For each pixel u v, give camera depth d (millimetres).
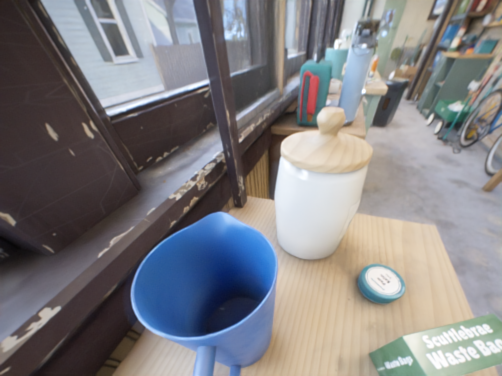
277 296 276
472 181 2128
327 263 316
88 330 229
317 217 240
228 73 263
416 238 354
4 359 139
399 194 1962
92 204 220
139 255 233
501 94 2261
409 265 312
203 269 183
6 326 148
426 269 307
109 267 200
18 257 194
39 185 175
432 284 288
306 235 269
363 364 219
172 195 271
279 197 261
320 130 214
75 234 210
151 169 322
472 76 3134
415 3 6067
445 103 3253
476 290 1220
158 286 138
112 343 264
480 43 3041
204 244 165
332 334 241
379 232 365
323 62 635
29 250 201
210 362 101
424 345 161
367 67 598
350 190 221
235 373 178
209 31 219
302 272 304
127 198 258
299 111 688
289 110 890
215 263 186
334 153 206
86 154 204
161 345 233
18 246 201
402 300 271
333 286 287
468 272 1313
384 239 352
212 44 227
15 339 145
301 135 247
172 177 304
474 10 3230
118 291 256
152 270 132
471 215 1727
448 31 3735
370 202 1871
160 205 255
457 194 1956
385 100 3127
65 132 185
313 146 217
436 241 348
